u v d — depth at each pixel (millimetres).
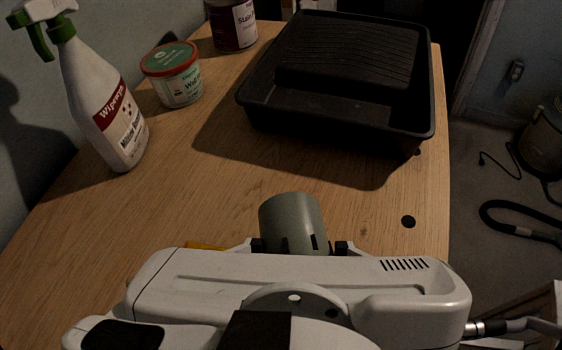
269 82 498
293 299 145
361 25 549
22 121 360
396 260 179
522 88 1353
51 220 374
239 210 367
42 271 323
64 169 436
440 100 472
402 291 148
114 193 398
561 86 1228
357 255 210
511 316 500
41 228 366
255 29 600
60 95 415
